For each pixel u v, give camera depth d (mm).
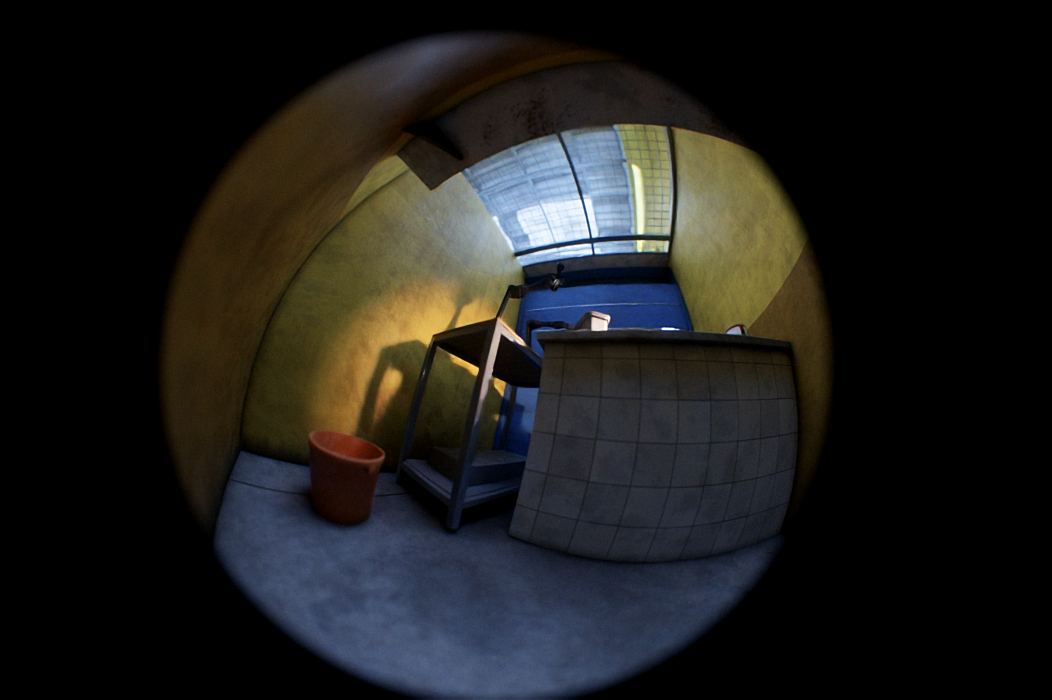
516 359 1095
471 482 693
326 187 179
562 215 3093
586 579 260
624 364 578
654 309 1472
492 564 350
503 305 1102
